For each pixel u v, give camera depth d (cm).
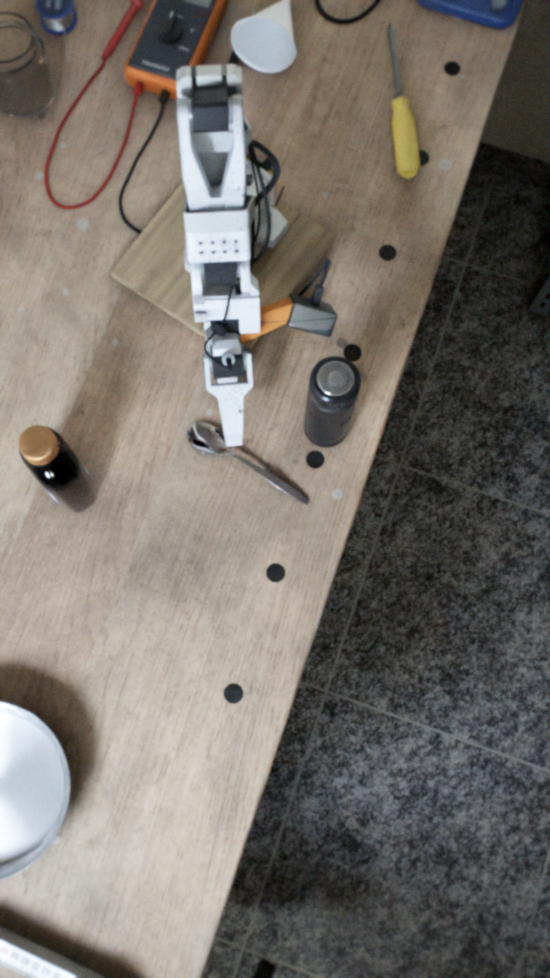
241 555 89.6
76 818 83.6
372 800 167.4
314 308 83.7
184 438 92.6
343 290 96.6
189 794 84.1
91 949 80.8
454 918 162.4
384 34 104.6
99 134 101.4
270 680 86.6
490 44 104.2
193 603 88.4
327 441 90.2
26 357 94.8
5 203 99.3
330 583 89.0
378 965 160.5
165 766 84.7
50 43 104.4
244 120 76.7
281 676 86.7
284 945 161.4
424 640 174.6
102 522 90.5
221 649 87.3
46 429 78.2
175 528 90.3
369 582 177.4
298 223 97.1
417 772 168.6
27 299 96.5
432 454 183.8
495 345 189.6
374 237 98.2
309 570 89.2
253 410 93.3
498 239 195.7
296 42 104.3
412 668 173.3
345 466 91.8
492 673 173.0
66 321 95.8
